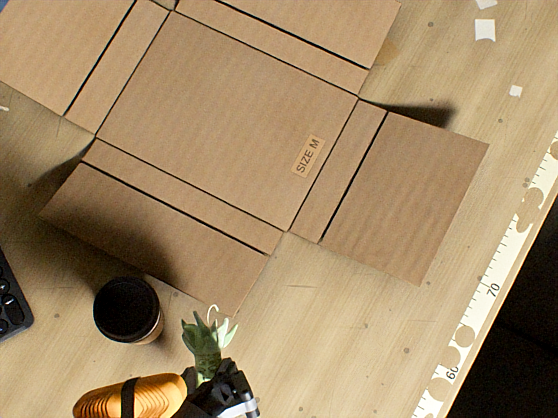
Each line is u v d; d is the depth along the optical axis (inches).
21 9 41.43
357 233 38.79
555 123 40.56
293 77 41.58
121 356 38.57
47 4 41.73
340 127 40.82
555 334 73.05
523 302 73.85
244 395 30.27
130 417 26.50
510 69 41.36
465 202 39.75
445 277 38.89
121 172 40.53
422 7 42.39
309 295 38.93
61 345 38.81
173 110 41.39
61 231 40.19
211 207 39.98
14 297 39.00
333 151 40.51
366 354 38.15
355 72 41.35
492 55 41.58
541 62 41.38
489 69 41.40
